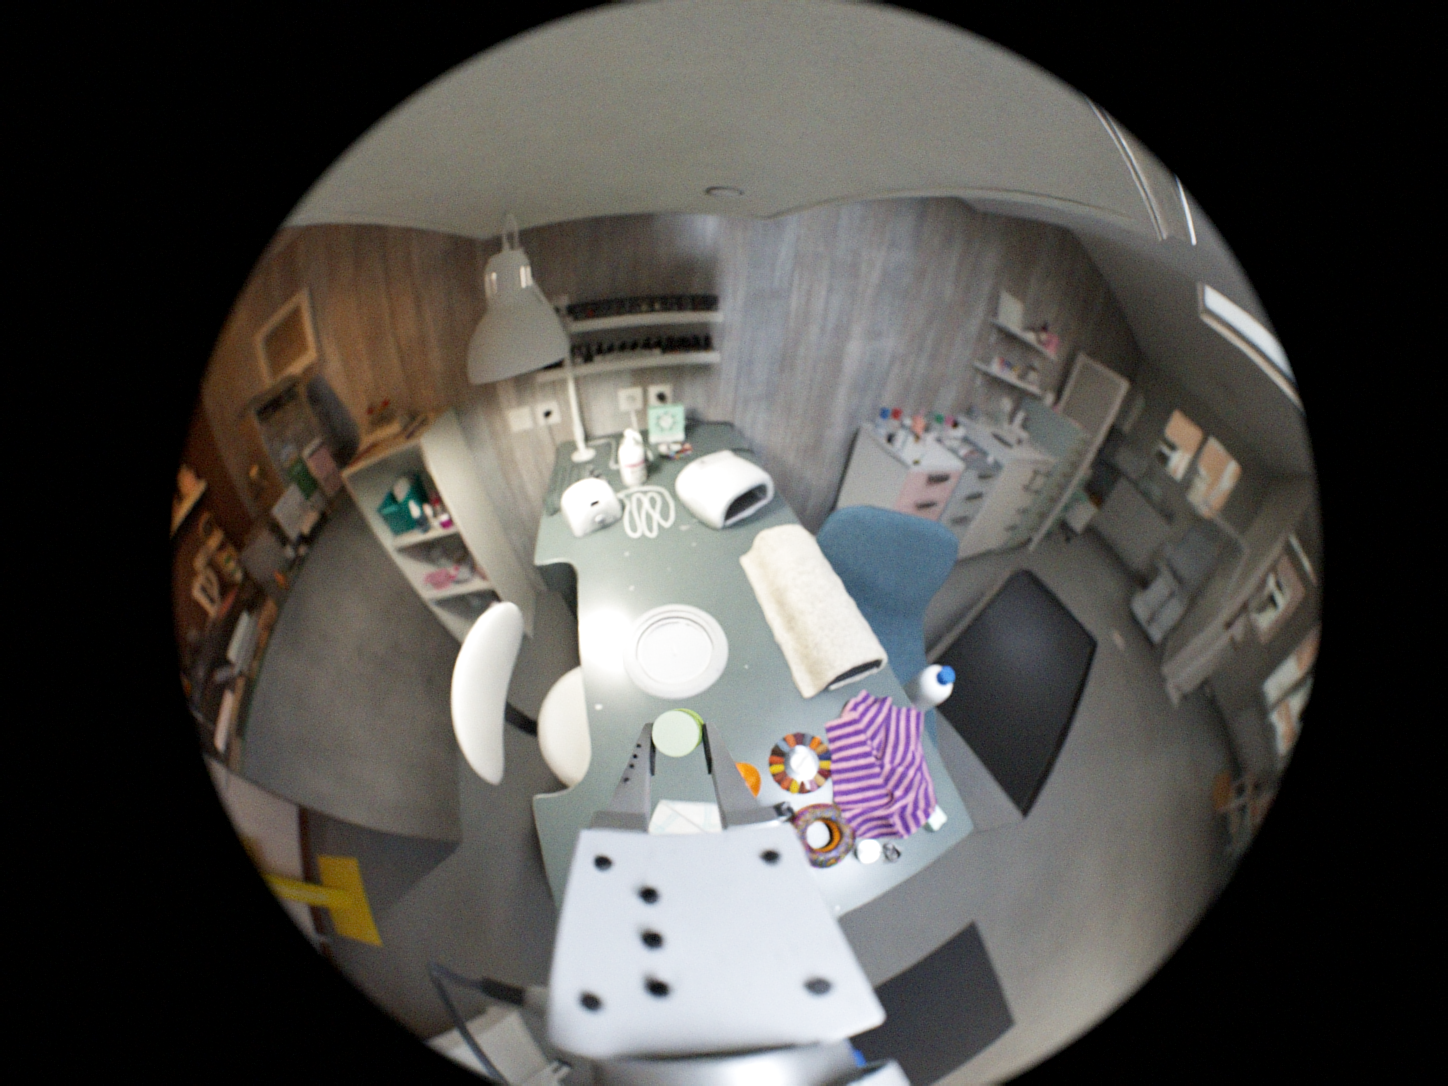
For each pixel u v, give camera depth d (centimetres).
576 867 6.4
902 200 67.9
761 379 118.5
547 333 36.6
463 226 22.3
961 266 92.3
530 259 58.5
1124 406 189.4
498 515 117.9
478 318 64.0
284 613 26.0
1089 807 84.1
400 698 70.2
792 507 176.1
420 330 55.0
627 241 66.3
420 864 52.7
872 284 96.8
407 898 37.4
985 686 104.2
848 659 50.8
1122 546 250.9
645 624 61.2
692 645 60.6
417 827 50.5
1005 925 54.8
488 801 84.5
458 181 9.3
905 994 41.9
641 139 13.8
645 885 6.4
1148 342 118.0
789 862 7.7
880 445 131.1
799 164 20.5
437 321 56.7
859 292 98.9
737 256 80.1
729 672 56.6
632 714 49.4
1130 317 108.1
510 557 130.1
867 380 131.4
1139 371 176.4
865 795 42.0
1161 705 116.5
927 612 172.6
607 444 108.0
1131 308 93.2
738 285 88.3
